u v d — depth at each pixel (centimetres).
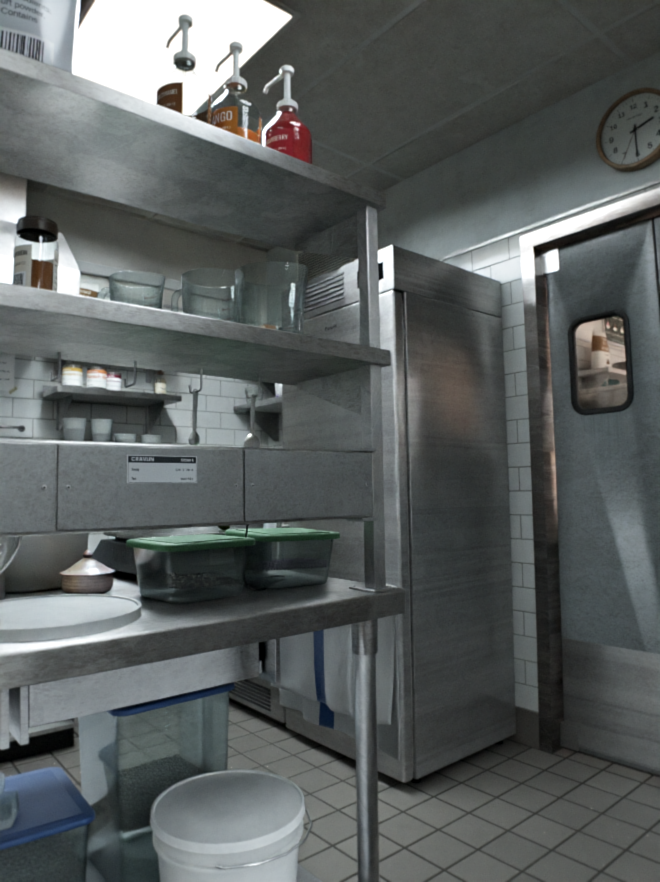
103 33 211.7
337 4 203.4
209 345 102.7
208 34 214.3
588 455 250.3
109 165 105.6
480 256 287.4
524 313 267.6
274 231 135.3
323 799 215.9
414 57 230.5
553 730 250.0
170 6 200.5
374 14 208.2
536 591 257.8
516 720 262.1
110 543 143.8
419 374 238.2
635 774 226.9
